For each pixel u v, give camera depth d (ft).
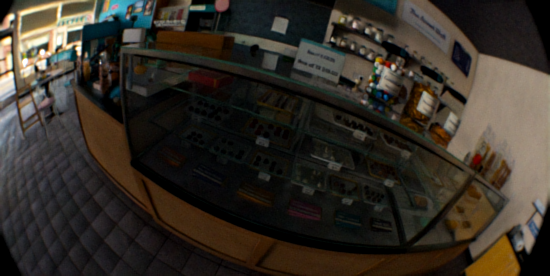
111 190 3.223
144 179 2.337
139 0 7.980
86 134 3.151
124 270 1.703
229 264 2.959
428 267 2.274
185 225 2.746
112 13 8.732
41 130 2.456
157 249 2.614
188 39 1.699
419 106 1.498
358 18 6.100
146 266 2.111
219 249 2.885
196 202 2.096
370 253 1.866
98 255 1.543
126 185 3.222
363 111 1.158
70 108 4.798
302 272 2.693
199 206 2.076
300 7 7.052
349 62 7.732
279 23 7.671
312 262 2.372
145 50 1.331
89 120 2.677
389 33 6.382
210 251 3.002
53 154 2.437
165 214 2.819
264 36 8.142
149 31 3.541
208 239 2.757
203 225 2.498
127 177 2.957
